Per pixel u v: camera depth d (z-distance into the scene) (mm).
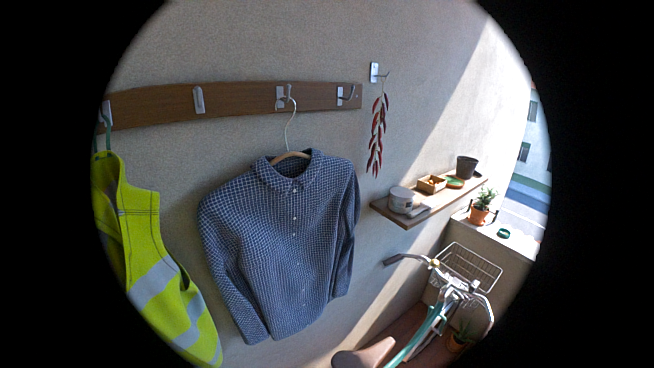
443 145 1023
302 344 959
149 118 352
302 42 479
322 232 670
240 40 407
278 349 865
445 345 1389
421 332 982
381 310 1357
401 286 1390
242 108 443
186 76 378
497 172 1872
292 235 625
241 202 475
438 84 832
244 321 582
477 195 1688
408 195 741
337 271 770
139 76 330
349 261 795
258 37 424
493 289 1216
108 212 286
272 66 462
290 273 635
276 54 457
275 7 418
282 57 467
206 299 571
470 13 815
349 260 794
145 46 317
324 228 665
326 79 548
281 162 515
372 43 586
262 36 427
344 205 656
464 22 806
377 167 687
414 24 649
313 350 1049
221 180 488
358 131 673
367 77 619
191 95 380
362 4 524
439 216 1316
